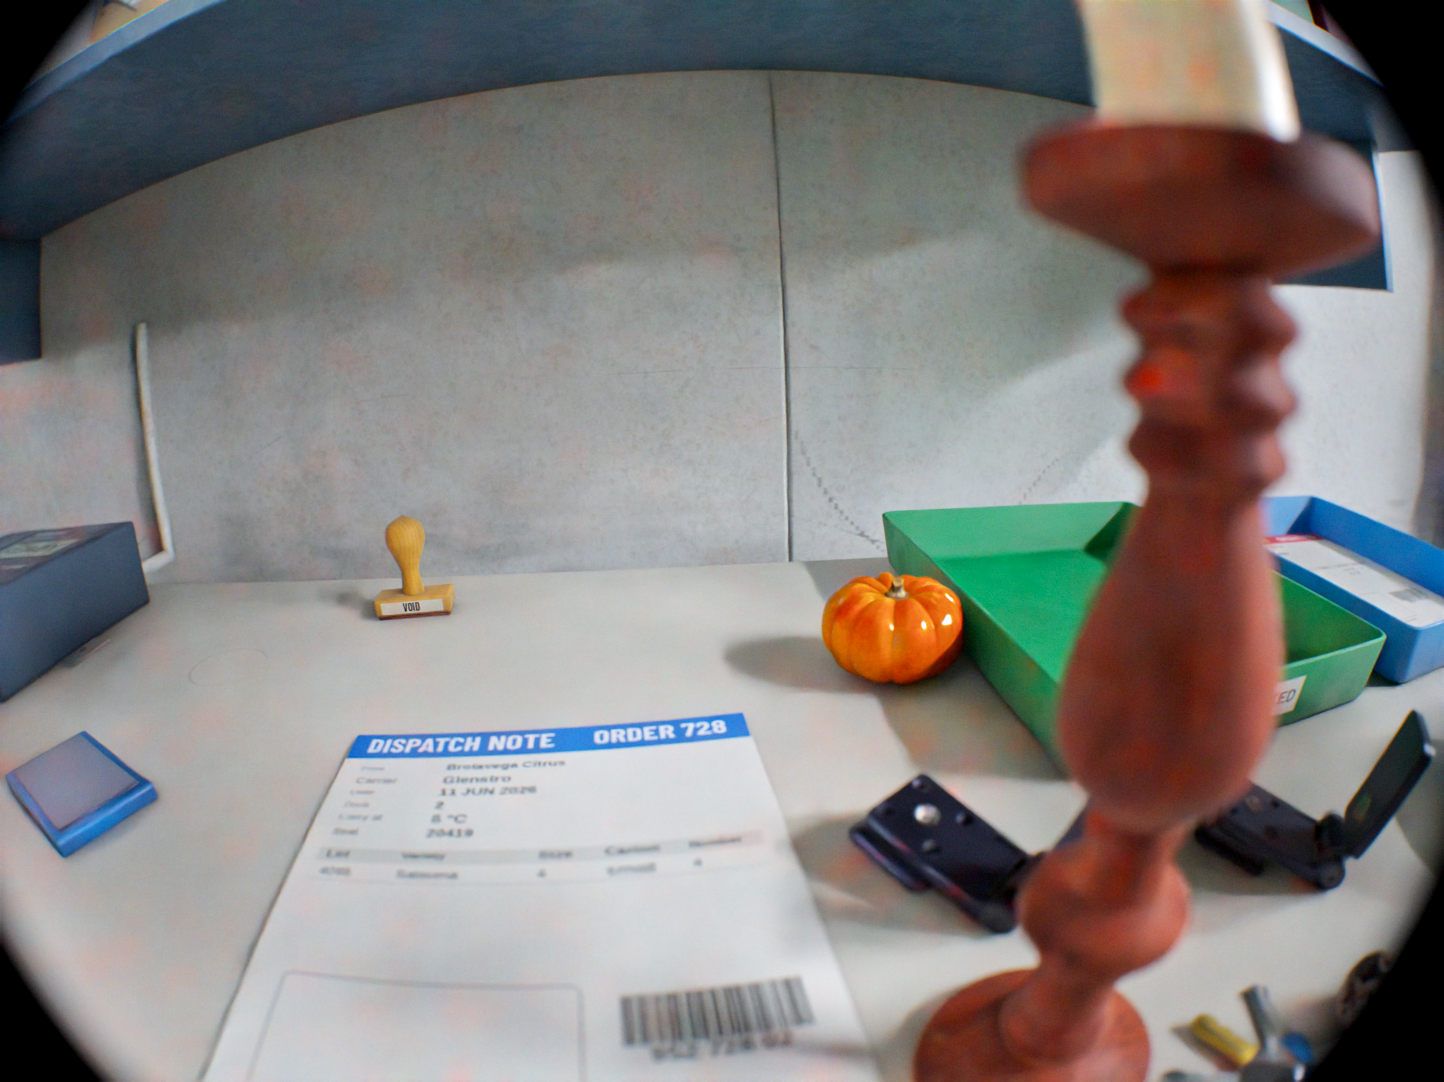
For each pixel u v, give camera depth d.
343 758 0.340
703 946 0.223
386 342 0.625
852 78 0.569
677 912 0.240
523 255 0.609
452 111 0.567
